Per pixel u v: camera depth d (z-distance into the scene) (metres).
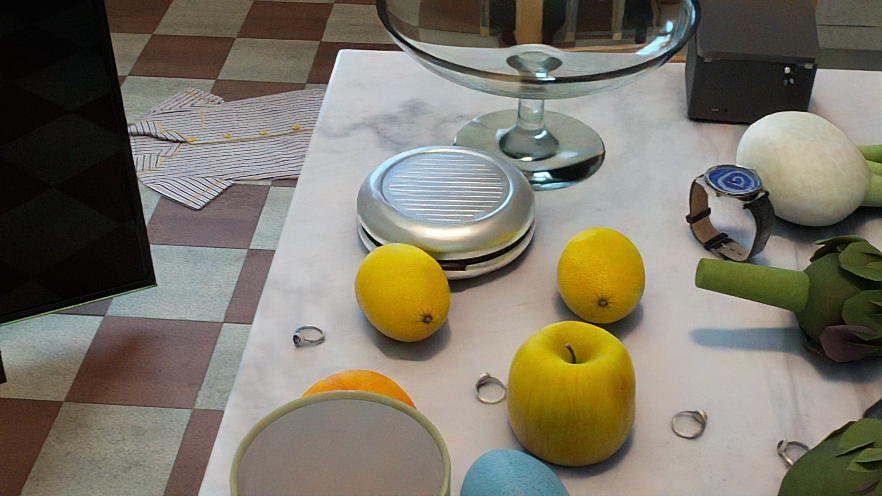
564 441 0.652
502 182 0.831
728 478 0.668
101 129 1.733
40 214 1.770
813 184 0.818
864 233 0.856
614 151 0.943
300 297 0.795
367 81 1.032
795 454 0.683
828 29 2.474
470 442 0.690
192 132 2.384
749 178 0.812
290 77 2.583
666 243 0.845
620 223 0.864
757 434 0.696
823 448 0.608
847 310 0.707
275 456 0.552
